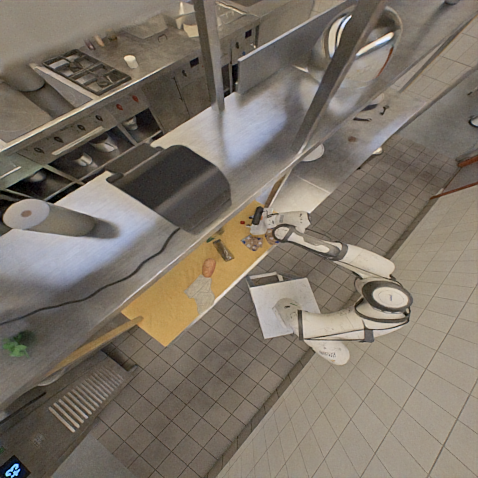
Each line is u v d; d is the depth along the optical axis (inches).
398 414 28.50
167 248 12.28
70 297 11.16
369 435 29.05
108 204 13.23
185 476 46.58
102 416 50.06
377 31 14.18
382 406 30.84
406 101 42.97
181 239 12.50
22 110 39.18
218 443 48.78
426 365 30.89
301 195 34.14
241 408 51.30
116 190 13.61
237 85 16.67
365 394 34.25
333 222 70.35
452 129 87.45
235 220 32.18
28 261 11.80
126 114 48.51
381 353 38.27
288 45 16.72
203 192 8.65
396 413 28.77
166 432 49.27
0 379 9.77
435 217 62.32
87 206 13.14
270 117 16.34
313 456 32.42
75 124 42.27
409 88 69.29
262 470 37.05
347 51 7.94
